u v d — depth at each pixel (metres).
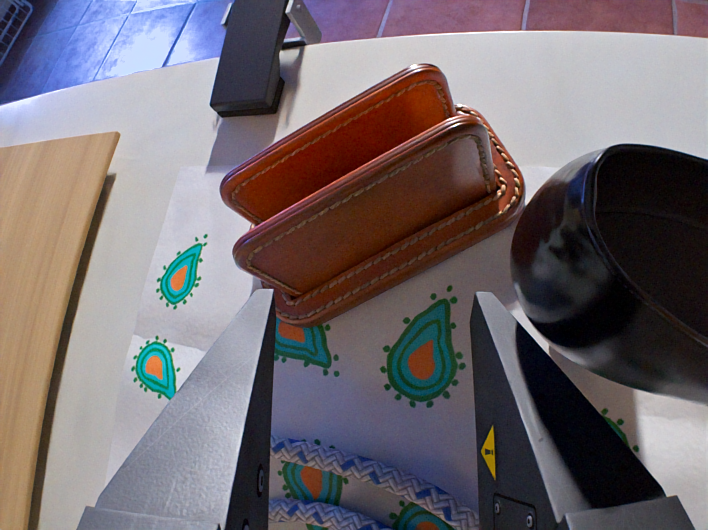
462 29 1.282
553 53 0.215
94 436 0.233
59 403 0.248
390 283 0.195
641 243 0.131
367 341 0.201
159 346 0.235
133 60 1.745
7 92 2.108
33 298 0.263
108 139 0.281
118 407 0.231
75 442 0.237
